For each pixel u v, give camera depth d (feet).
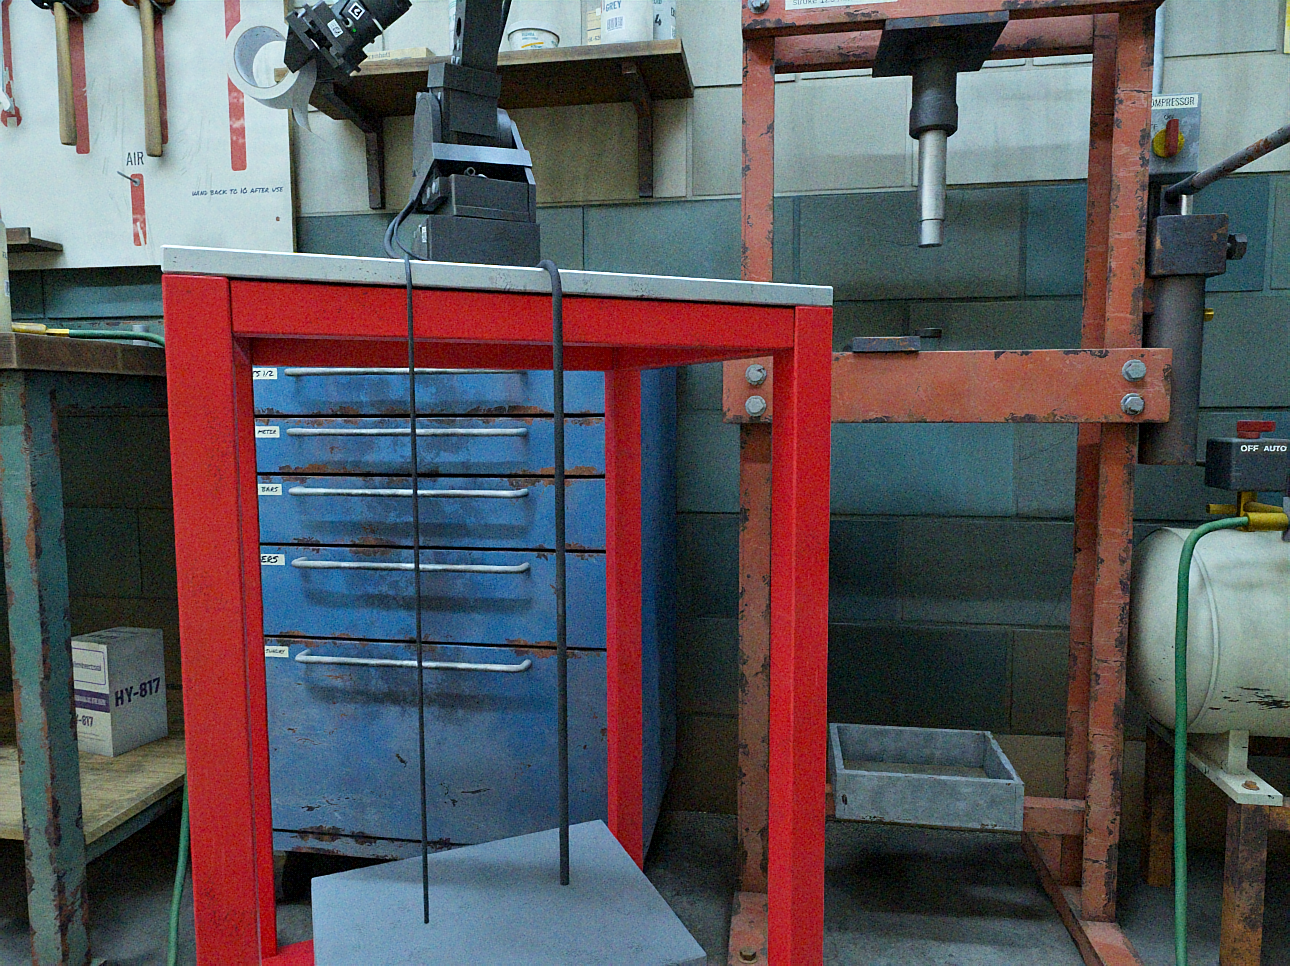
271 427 4.090
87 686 4.872
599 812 3.993
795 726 2.228
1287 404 4.821
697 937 4.235
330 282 1.718
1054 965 4.012
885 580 5.259
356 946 2.506
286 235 5.556
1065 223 4.930
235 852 1.715
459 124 2.429
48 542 3.756
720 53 5.149
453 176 2.333
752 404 3.987
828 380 2.185
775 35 3.960
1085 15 4.075
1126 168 3.804
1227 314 4.830
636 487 3.380
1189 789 5.081
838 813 4.093
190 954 4.118
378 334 1.751
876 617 5.287
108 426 6.025
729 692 5.480
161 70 5.596
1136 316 3.849
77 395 3.935
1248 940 3.783
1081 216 4.914
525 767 4.033
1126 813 5.150
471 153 2.416
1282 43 4.688
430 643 4.082
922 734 4.608
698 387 5.346
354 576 4.089
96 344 3.885
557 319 1.779
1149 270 3.846
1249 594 3.733
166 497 6.000
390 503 4.027
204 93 5.562
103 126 5.696
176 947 4.028
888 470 5.207
